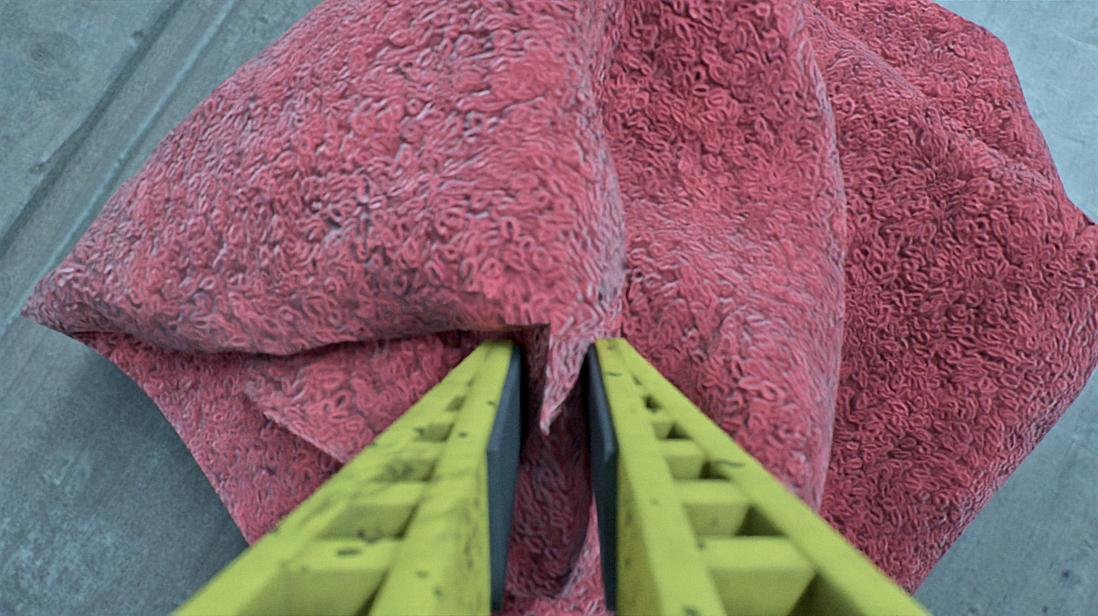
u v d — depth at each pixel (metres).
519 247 0.087
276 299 0.101
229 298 0.103
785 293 0.104
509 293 0.087
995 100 0.155
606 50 0.113
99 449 0.161
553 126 0.092
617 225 0.097
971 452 0.139
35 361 0.164
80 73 0.174
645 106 0.117
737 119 0.115
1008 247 0.137
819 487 0.091
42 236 0.168
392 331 0.100
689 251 0.110
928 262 0.142
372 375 0.107
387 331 0.100
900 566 0.141
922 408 0.143
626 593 0.053
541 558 0.093
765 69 0.113
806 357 0.098
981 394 0.139
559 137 0.092
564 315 0.085
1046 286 0.135
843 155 0.148
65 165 0.171
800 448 0.090
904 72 0.161
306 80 0.105
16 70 0.175
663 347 0.104
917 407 0.143
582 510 0.095
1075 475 0.154
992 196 0.138
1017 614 0.150
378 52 0.102
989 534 0.153
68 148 0.171
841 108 0.149
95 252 0.112
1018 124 0.154
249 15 0.175
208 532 0.158
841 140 0.148
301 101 0.104
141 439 0.161
